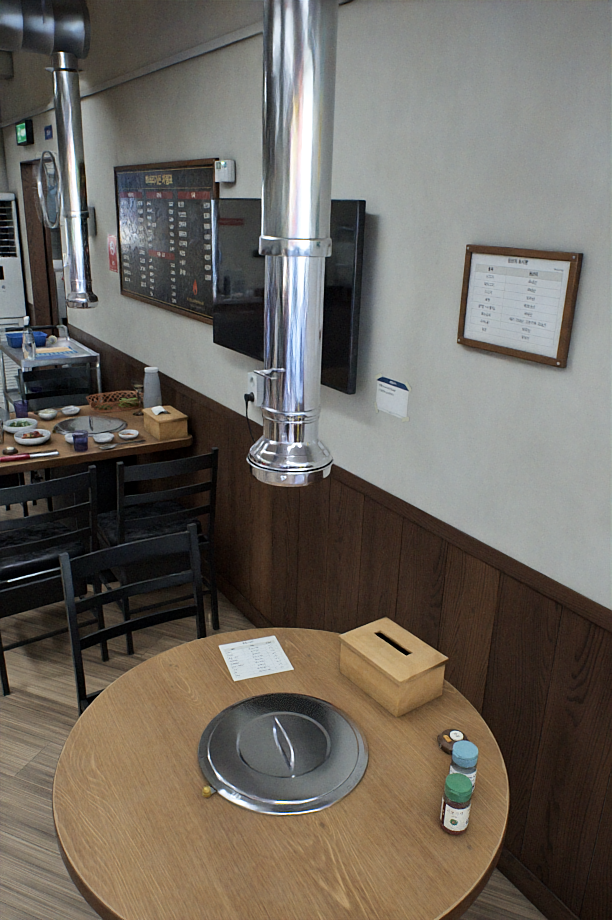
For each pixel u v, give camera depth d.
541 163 1.574
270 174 1.073
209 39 2.747
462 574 2.002
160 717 1.549
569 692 1.741
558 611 1.731
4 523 2.533
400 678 1.537
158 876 1.183
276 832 1.273
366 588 2.420
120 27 3.473
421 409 2.038
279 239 1.090
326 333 2.249
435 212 1.871
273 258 1.116
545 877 1.910
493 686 1.966
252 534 3.105
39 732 2.537
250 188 2.659
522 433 1.738
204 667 1.721
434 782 1.395
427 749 1.480
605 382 1.524
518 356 1.689
